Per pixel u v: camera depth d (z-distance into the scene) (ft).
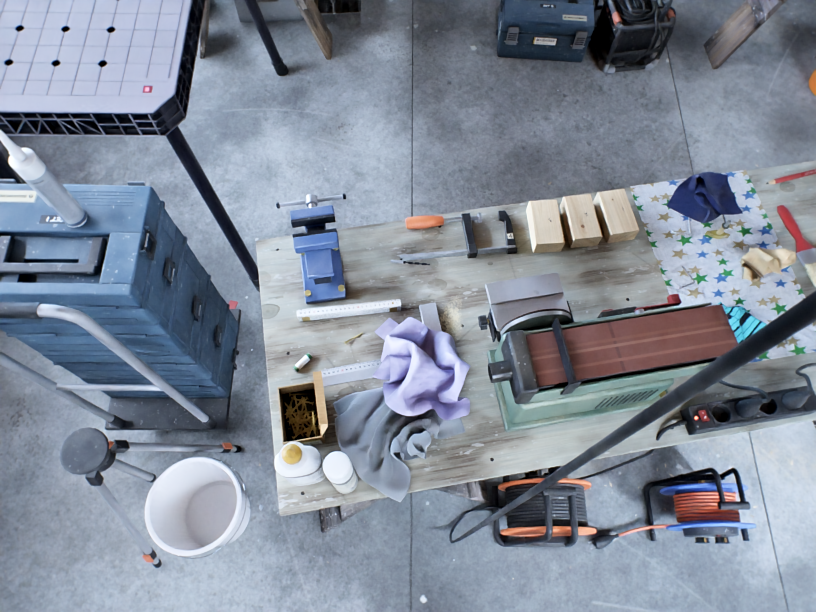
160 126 5.236
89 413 7.139
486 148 8.739
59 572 6.474
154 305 4.729
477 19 9.718
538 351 3.705
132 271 4.399
